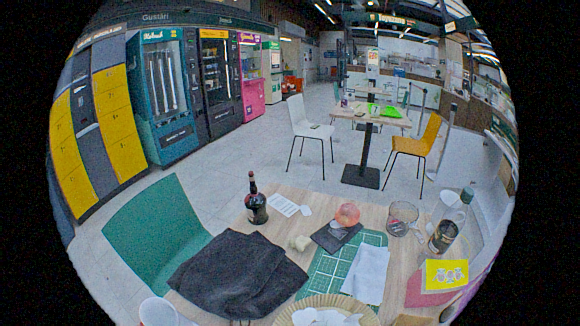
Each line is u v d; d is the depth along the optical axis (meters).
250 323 0.266
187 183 1.982
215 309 0.240
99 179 1.454
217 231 1.385
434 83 4.155
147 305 0.180
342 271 0.366
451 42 3.148
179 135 2.328
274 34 5.513
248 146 2.799
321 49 10.262
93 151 1.352
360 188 1.800
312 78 9.870
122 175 1.761
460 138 1.239
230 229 0.481
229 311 0.231
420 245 0.386
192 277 0.323
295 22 6.665
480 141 1.130
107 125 1.483
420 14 5.438
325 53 10.268
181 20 2.519
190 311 0.272
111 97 1.454
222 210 1.606
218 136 3.137
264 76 4.860
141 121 1.971
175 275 0.335
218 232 1.377
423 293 0.208
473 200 1.238
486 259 0.473
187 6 2.486
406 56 5.807
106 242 1.074
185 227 0.707
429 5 3.885
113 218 0.420
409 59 5.943
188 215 0.720
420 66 4.231
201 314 0.271
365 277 0.334
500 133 1.253
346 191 1.776
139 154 1.974
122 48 1.380
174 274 0.339
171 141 2.220
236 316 0.230
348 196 1.708
